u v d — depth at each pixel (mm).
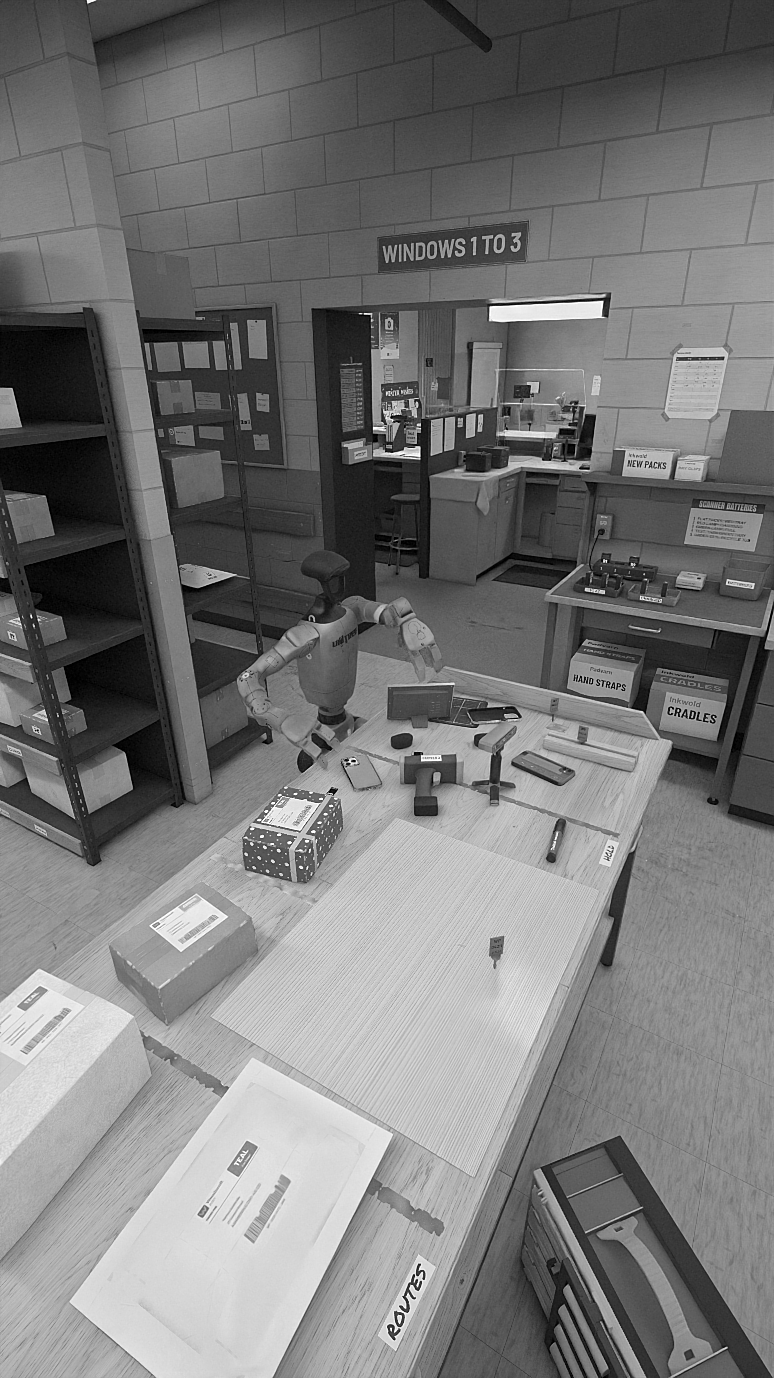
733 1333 1136
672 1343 1138
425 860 1438
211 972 1135
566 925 1270
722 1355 1116
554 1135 1753
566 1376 1291
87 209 2059
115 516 2523
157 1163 905
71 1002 970
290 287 3694
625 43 2575
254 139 3470
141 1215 822
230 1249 759
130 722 2738
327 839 1446
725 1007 2089
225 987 1156
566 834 1512
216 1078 1010
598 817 1565
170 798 3112
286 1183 824
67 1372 719
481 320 9878
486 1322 1417
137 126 3786
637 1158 1701
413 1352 731
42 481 2668
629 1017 2061
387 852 1462
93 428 2272
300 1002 1126
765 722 2658
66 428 2191
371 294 3476
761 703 2650
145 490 2441
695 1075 1894
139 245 4099
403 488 6879
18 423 2228
